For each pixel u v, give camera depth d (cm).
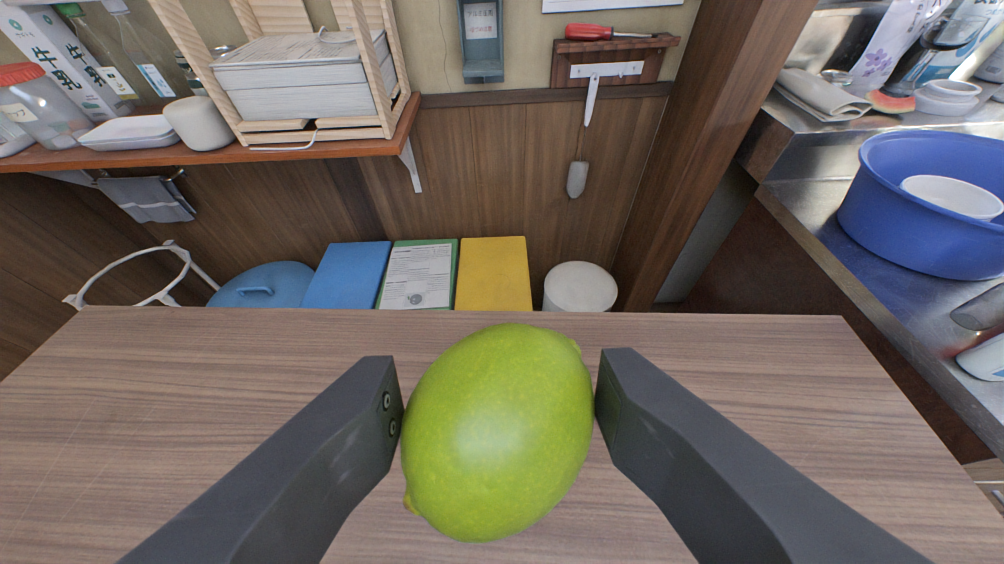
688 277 143.3
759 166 72.7
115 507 40.0
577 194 104.1
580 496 38.3
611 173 104.7
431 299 98.3
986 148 57.2
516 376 8.5
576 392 9.0
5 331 93.9
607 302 110.2
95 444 45.0
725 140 74.7
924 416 45.6
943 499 36.5
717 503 6.1
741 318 53.2
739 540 5.8
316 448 6.8
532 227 121.6
